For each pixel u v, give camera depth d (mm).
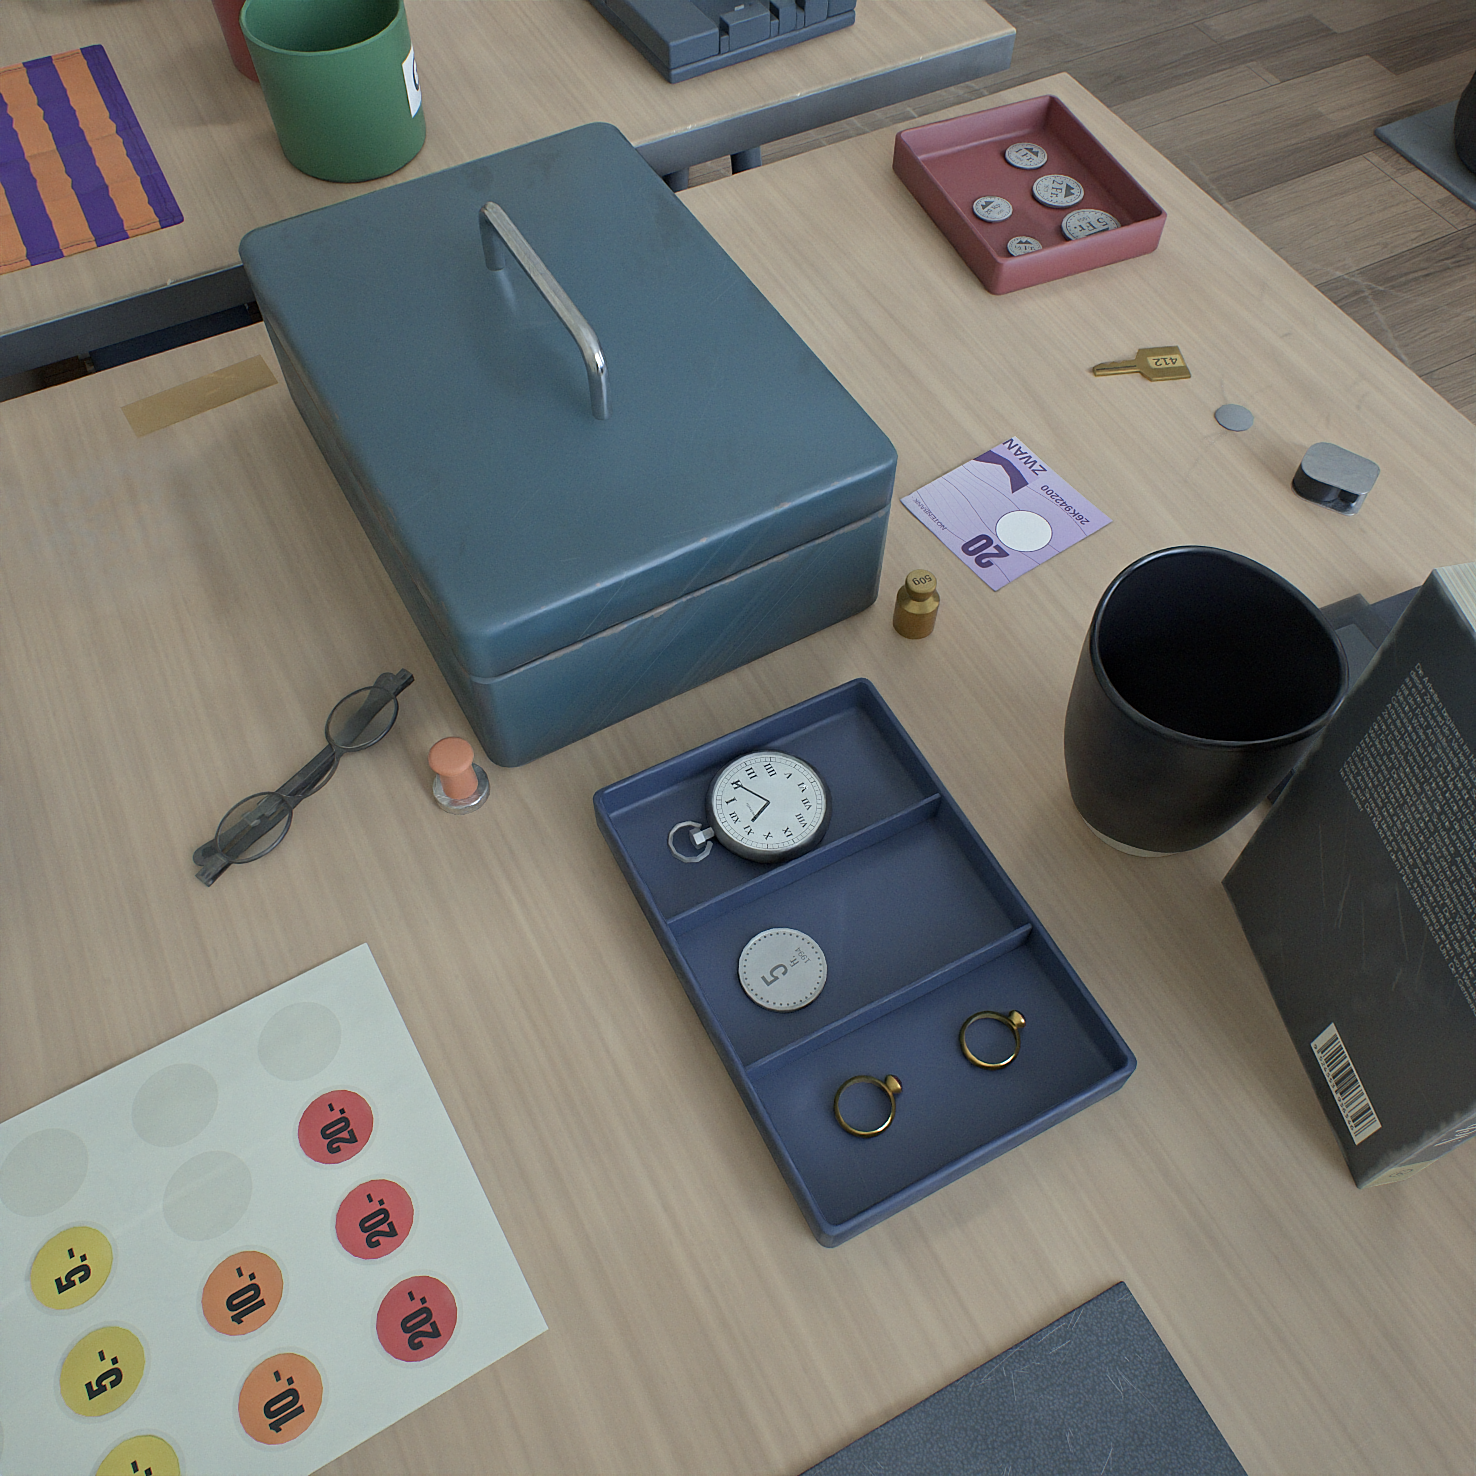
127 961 479
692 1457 394
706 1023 455
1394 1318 415
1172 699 509
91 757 527
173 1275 420
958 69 819
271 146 749
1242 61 2141
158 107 769
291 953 481
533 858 503
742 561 492
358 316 535
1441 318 1803
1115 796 457
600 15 824
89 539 589
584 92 779
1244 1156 443
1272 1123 449
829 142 2018
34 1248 424
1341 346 661
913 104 2073
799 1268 423
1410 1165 418
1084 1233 429
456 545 469
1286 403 639
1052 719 538
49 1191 434
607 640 487
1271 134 2033
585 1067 458
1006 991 471
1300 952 448
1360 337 665
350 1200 432
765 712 540
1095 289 684
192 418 630
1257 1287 420
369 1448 395
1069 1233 429
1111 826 478
